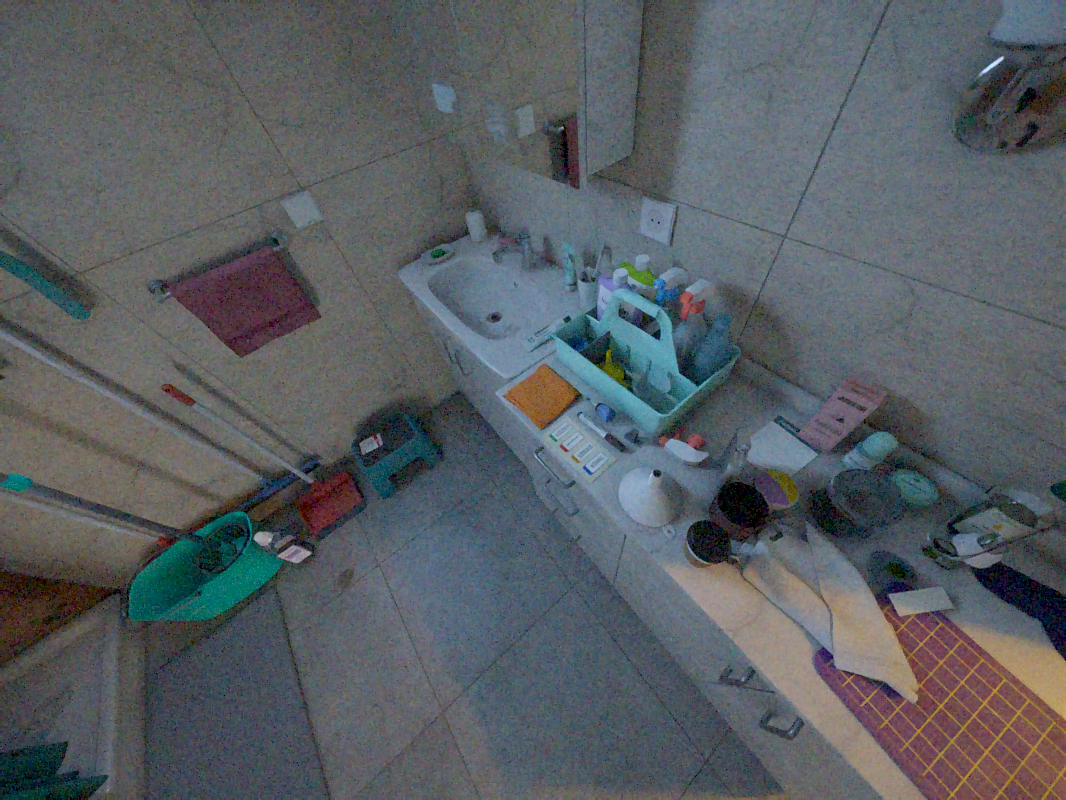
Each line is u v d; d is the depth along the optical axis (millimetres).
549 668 1241
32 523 1177
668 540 662
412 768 1129
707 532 565
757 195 631
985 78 377
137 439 1226
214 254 1074
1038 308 448
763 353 801
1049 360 465
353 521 1674
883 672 495
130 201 914
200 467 1416
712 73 582
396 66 1087
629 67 654
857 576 573
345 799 1105
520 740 1137
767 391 829
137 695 1325
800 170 562
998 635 524
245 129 967
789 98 524
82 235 897
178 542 1462
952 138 427
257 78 928
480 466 1769
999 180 417
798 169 563
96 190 871
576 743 1117
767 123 561
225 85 902
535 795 1060
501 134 850
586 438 816
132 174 891
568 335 958
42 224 850
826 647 534
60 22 723
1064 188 386
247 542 1506
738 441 617
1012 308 465
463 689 1235
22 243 848
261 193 1062
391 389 1785
